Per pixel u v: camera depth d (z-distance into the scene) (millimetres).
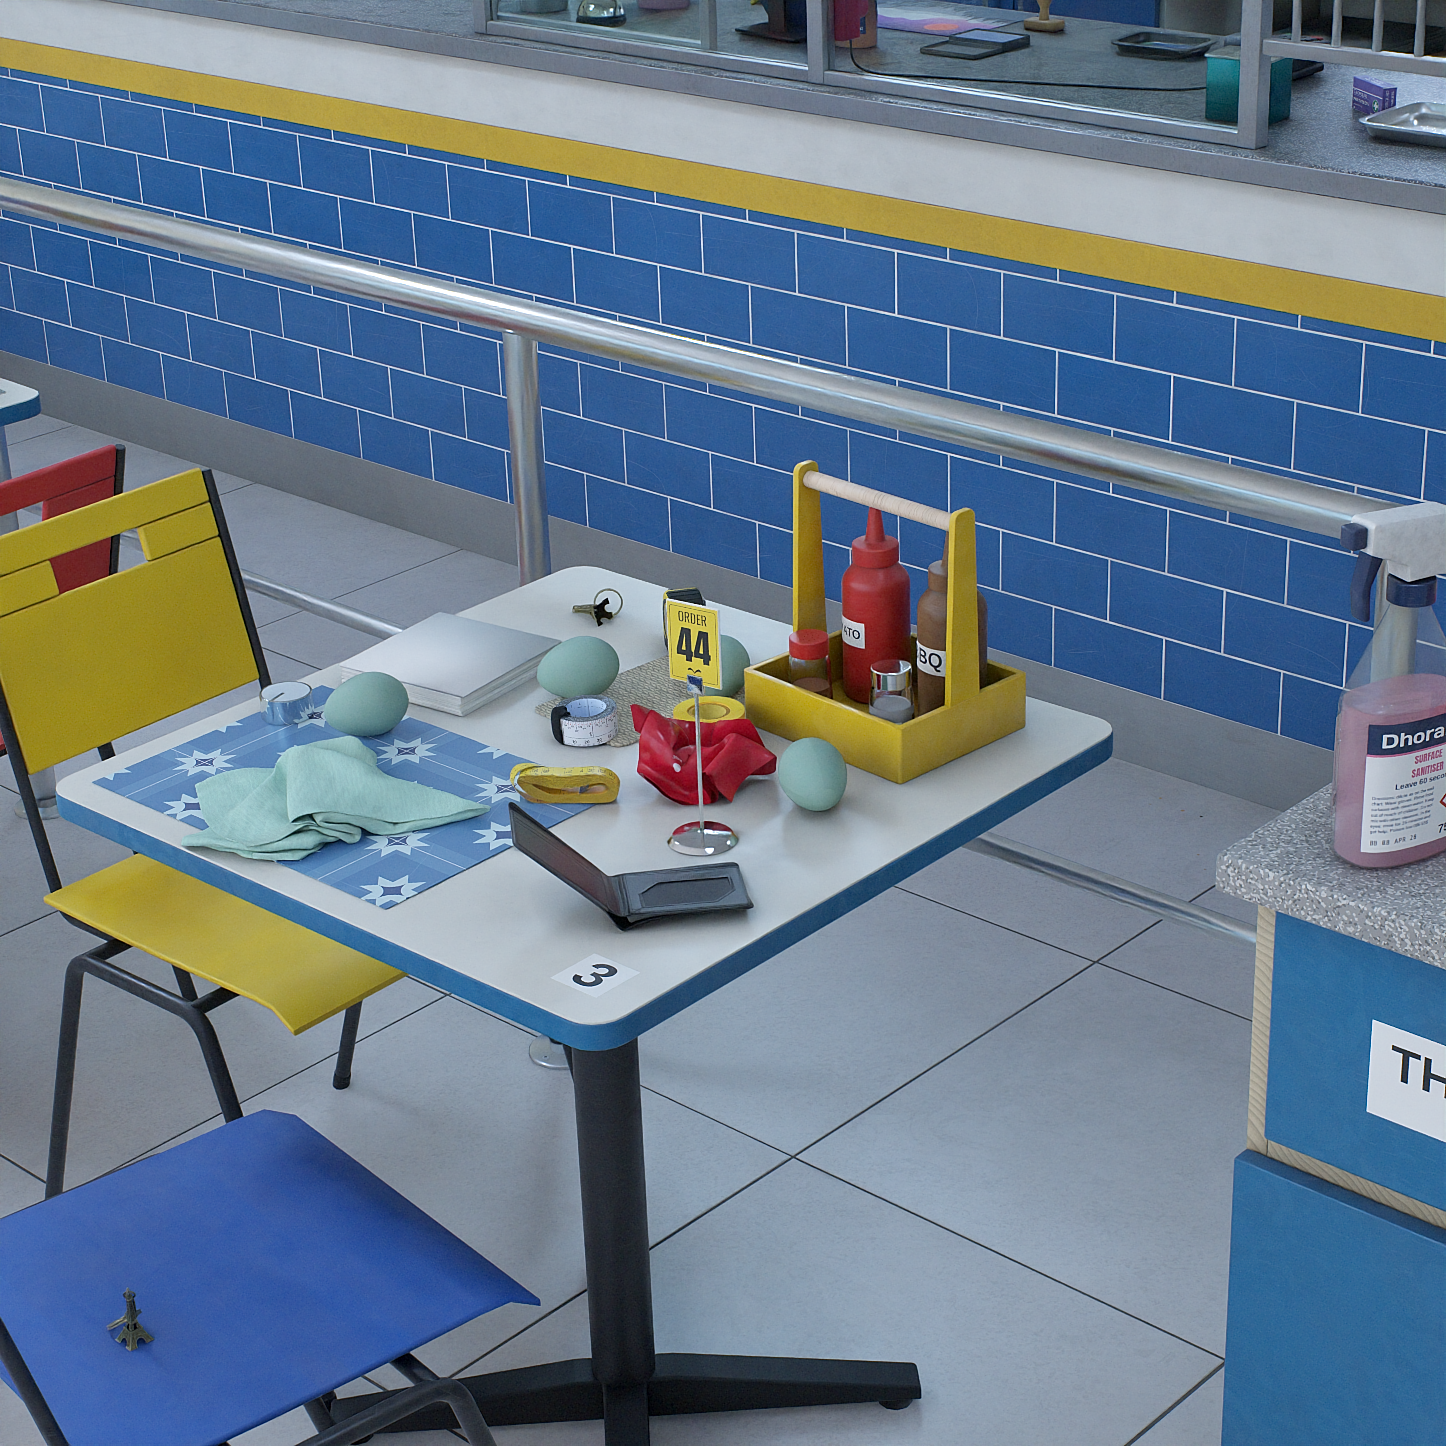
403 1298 2338
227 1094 2841
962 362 4241
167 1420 2202
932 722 2522
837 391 2859
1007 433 2723
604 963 2240
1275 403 3882
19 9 5611
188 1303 2344
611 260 4687
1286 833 2018
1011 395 4197
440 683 2705
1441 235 3625
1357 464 3824
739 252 4482
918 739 2515
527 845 2265
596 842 2434
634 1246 2786
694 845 2409
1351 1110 2022
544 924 2302
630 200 4611
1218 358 3922
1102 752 2595
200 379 5598
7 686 2993
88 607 3065
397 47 4847
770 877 2363
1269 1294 2123
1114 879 2838
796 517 2615
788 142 4336
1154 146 3851
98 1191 2501
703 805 2493
